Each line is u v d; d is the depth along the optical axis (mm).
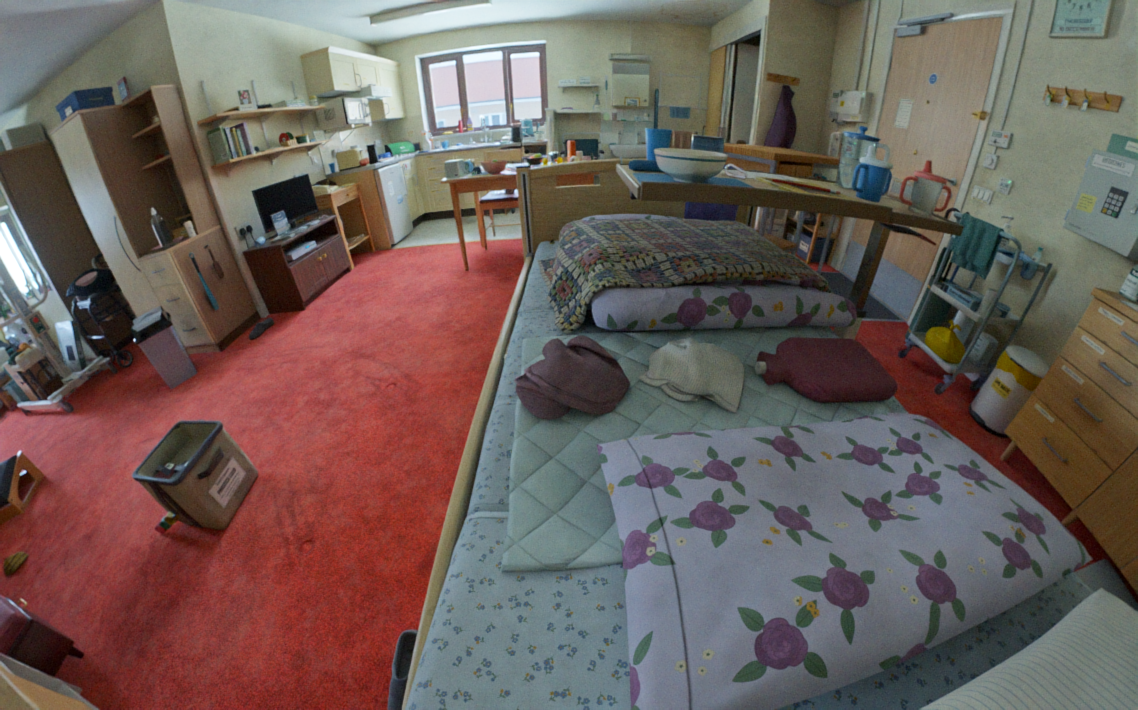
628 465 453
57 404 1361
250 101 1792
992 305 1201
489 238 3577
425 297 2484
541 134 3821
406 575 956
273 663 690
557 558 409
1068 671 124
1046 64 840
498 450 581
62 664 449
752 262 861
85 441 1238
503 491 518
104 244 1389
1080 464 766
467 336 2035
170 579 799
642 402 661
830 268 2974
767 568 282
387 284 2728
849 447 454
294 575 908
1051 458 890
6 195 959
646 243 970
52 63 827
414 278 2793
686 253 904
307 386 1682
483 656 299
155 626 665
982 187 1414
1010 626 235
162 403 1547
